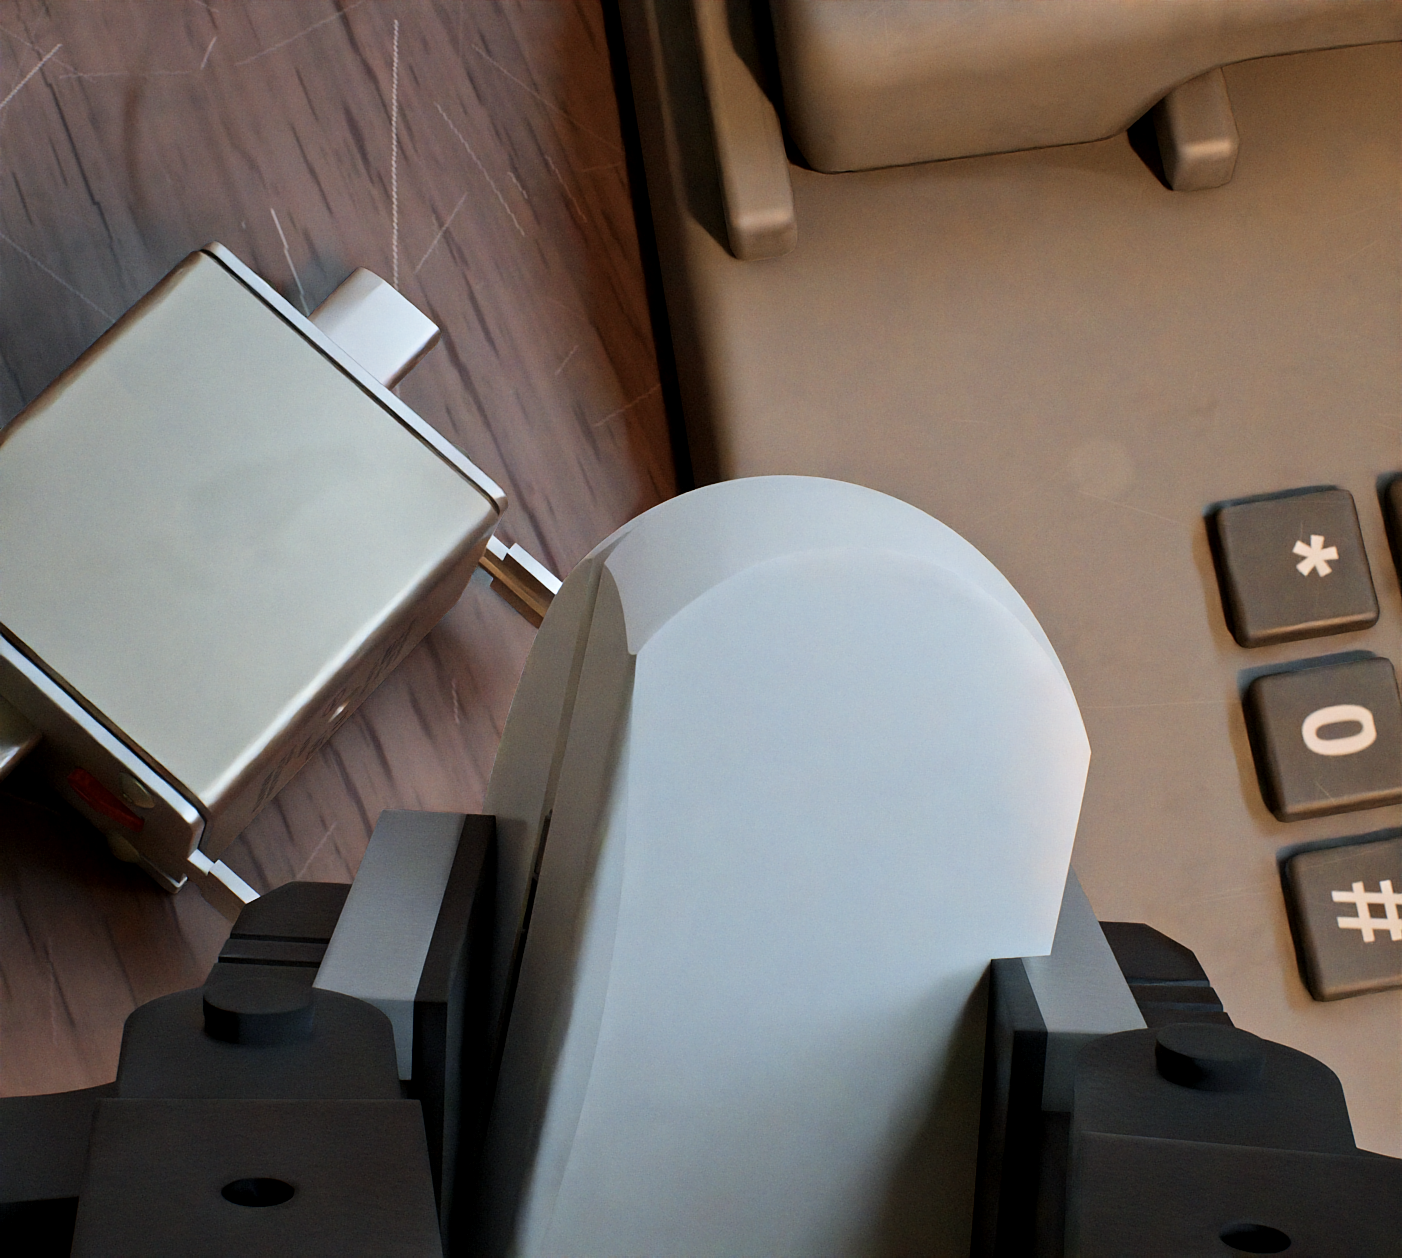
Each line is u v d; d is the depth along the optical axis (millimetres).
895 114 308
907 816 141
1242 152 326
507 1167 144
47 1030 297
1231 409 316
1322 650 307
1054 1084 132
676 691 138
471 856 155
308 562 290
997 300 322
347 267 335
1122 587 311
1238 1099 121
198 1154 97
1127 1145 102
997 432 317
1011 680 142
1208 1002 150
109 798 290
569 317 341
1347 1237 95
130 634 283
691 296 329
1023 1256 134
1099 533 313
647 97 342
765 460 318
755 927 139
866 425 319
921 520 147
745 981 139
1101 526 313
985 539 314
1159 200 325
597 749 142
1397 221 322
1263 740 302
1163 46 300
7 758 289
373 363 314
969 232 325
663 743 138
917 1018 142
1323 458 314
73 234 328
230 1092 116
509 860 160
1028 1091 133
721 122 319
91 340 324
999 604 142
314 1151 98
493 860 166
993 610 142
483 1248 146
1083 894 154
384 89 345
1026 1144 133
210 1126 99
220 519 290
